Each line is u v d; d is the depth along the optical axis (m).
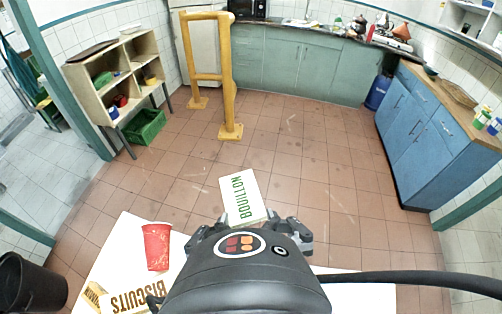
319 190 1.393
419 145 1.098
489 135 0.632
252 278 0.051
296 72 2.006
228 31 1.062
